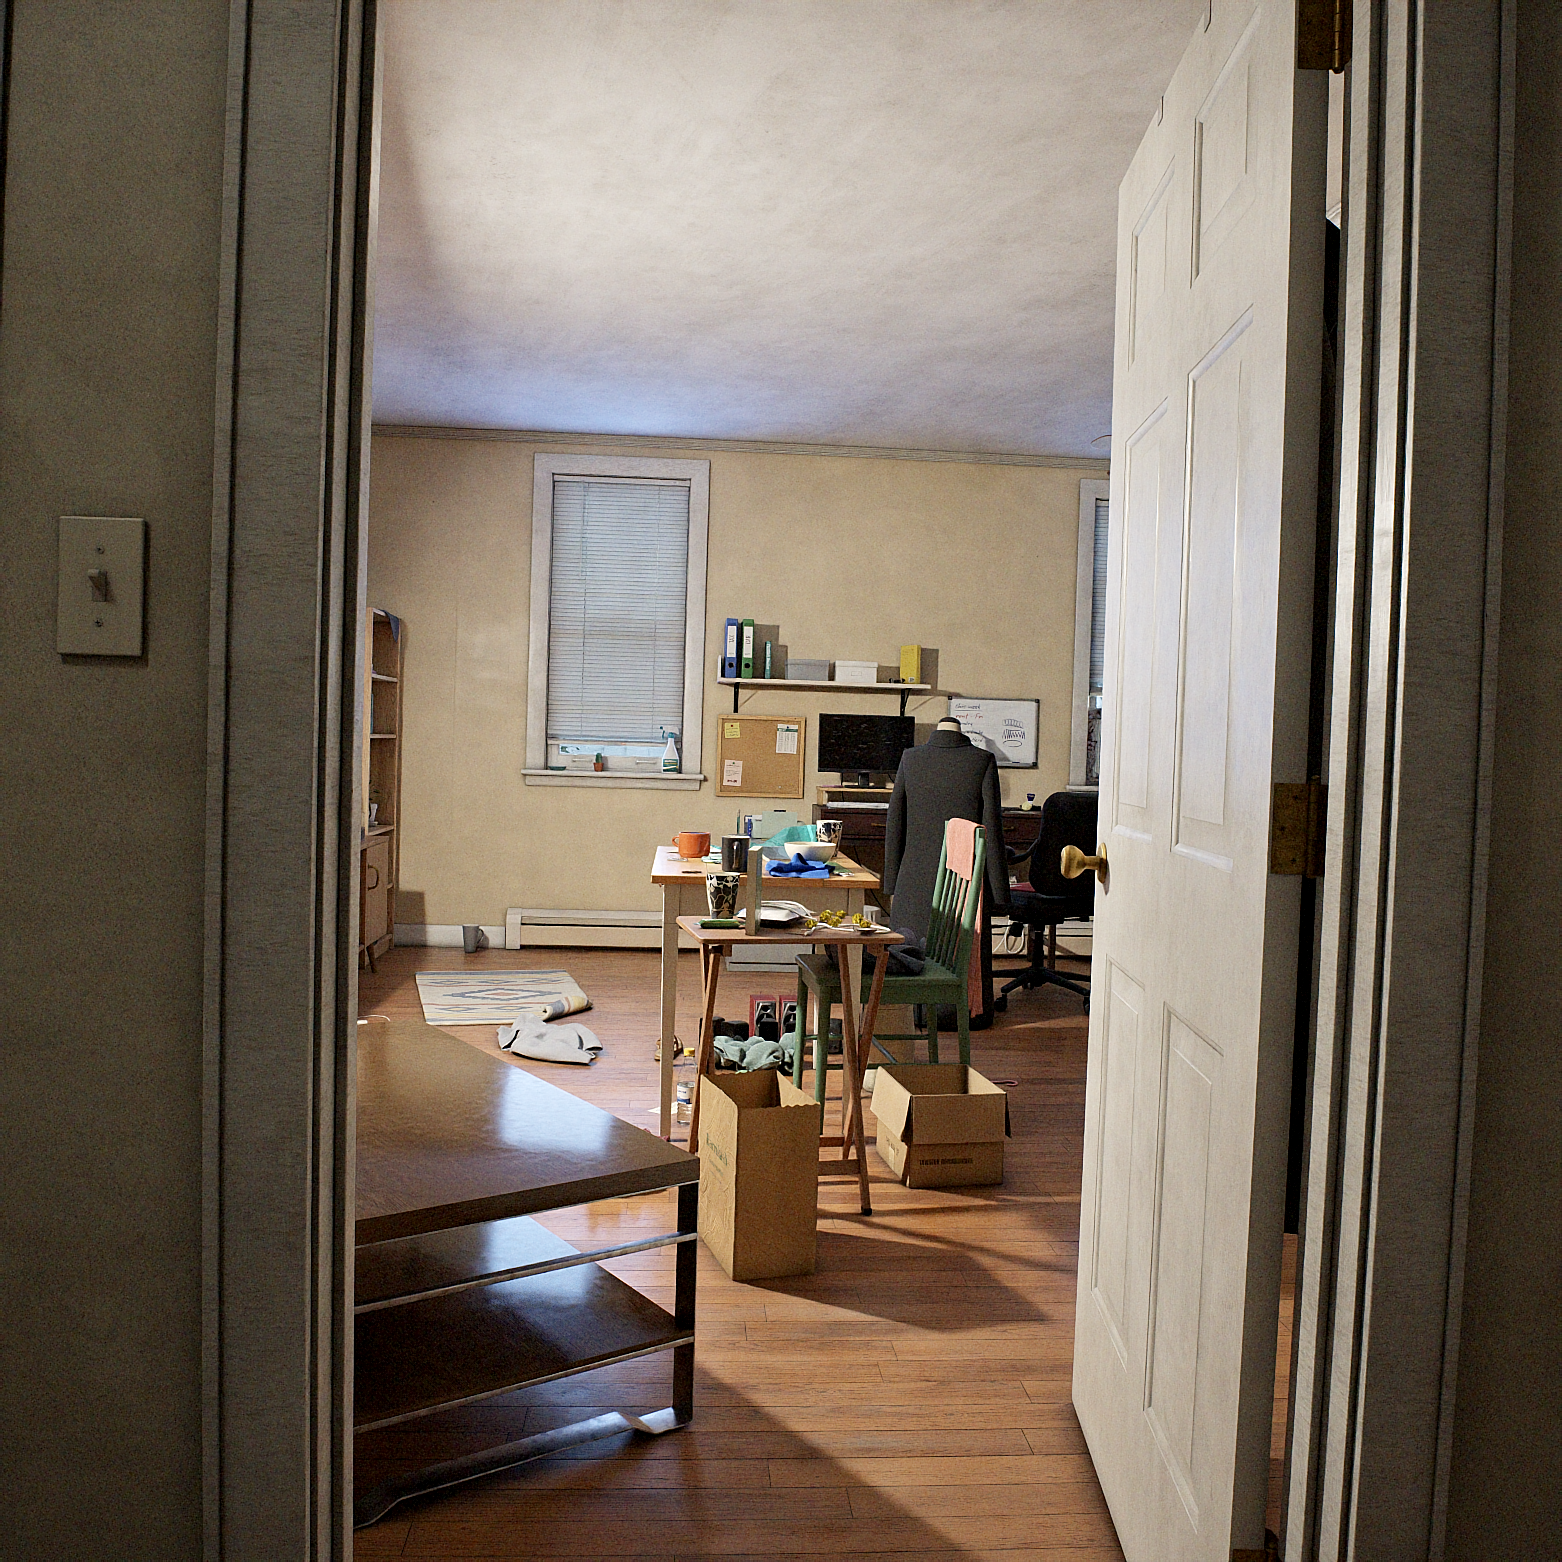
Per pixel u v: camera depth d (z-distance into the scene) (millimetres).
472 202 3867
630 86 3139
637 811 6977
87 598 1095
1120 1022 1997
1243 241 1462
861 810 6530
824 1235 3030
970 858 3891
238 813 1098
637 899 6993
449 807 6903
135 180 1092
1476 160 1158
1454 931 1181
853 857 7071
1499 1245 1215
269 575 1093
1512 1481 1225
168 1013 1118
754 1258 2774
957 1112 3381
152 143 1092
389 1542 1809
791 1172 2793
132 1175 1120
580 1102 2445
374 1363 1991
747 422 6506
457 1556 1784
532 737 6905
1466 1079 1181
